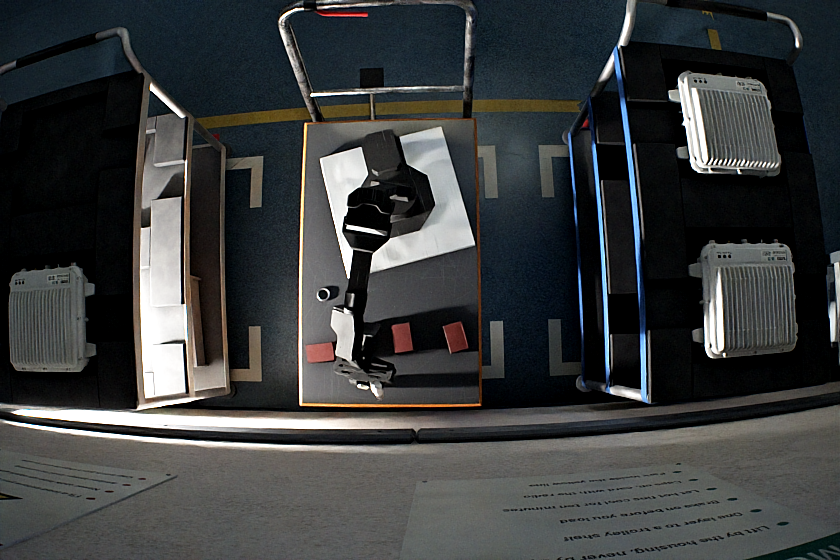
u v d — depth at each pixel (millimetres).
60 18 2473
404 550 585
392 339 1766
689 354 1352
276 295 2294
